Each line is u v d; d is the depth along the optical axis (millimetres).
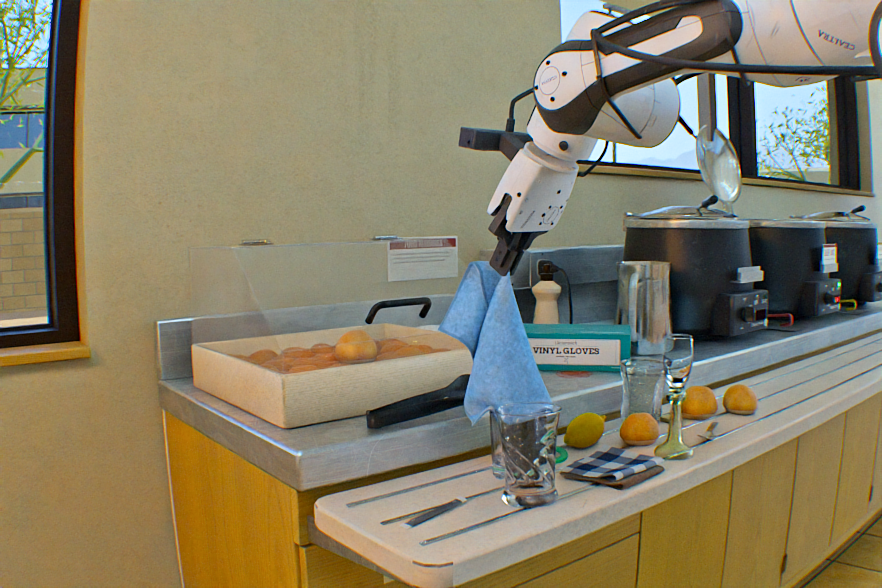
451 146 1815
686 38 682
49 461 1283
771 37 643
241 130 1486
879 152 3593
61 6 1295
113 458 1364
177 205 1416
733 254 1705
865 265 2280
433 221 1797
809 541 2011
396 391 1166
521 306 1931
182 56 1394
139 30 1334
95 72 1290
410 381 1181
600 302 2119
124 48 1320
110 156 1326
